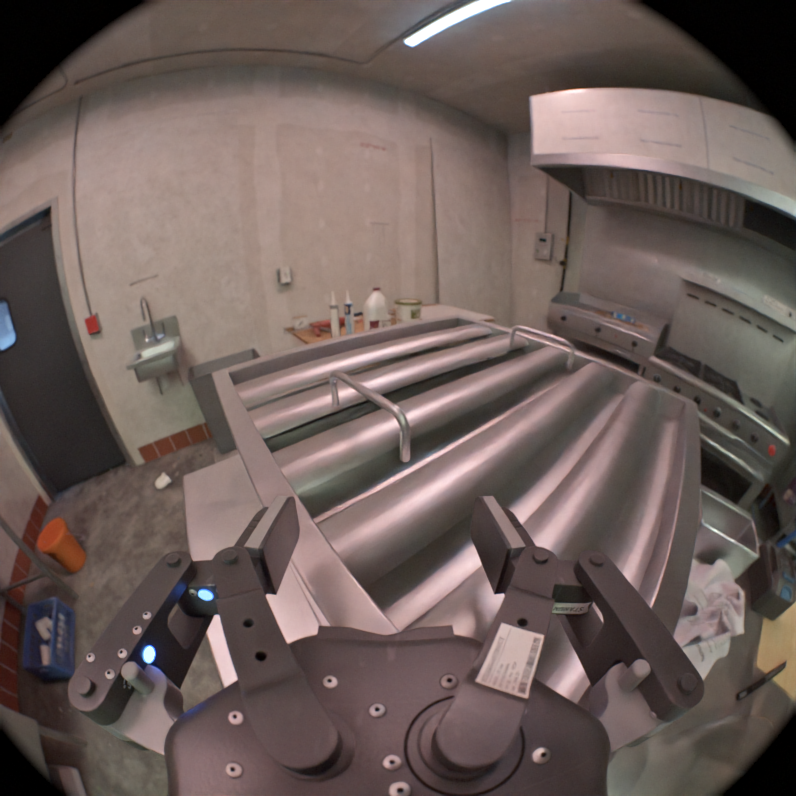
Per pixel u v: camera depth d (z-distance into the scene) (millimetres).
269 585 84
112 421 1487
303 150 1388
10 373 797
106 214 872
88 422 1414
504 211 2558
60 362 1110
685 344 1239
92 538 1129
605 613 52
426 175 1977
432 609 118
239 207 1404
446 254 2398
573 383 306
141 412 1628
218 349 1820
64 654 494
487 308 2988
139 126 645
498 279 2914
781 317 482
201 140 974
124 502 1424
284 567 96
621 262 1906
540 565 71
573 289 2466
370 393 201
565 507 154
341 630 55
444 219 2220
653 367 1079
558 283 2582
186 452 1907
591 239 2049
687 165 535
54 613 548
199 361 1770
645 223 1520
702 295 1011
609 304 2018
